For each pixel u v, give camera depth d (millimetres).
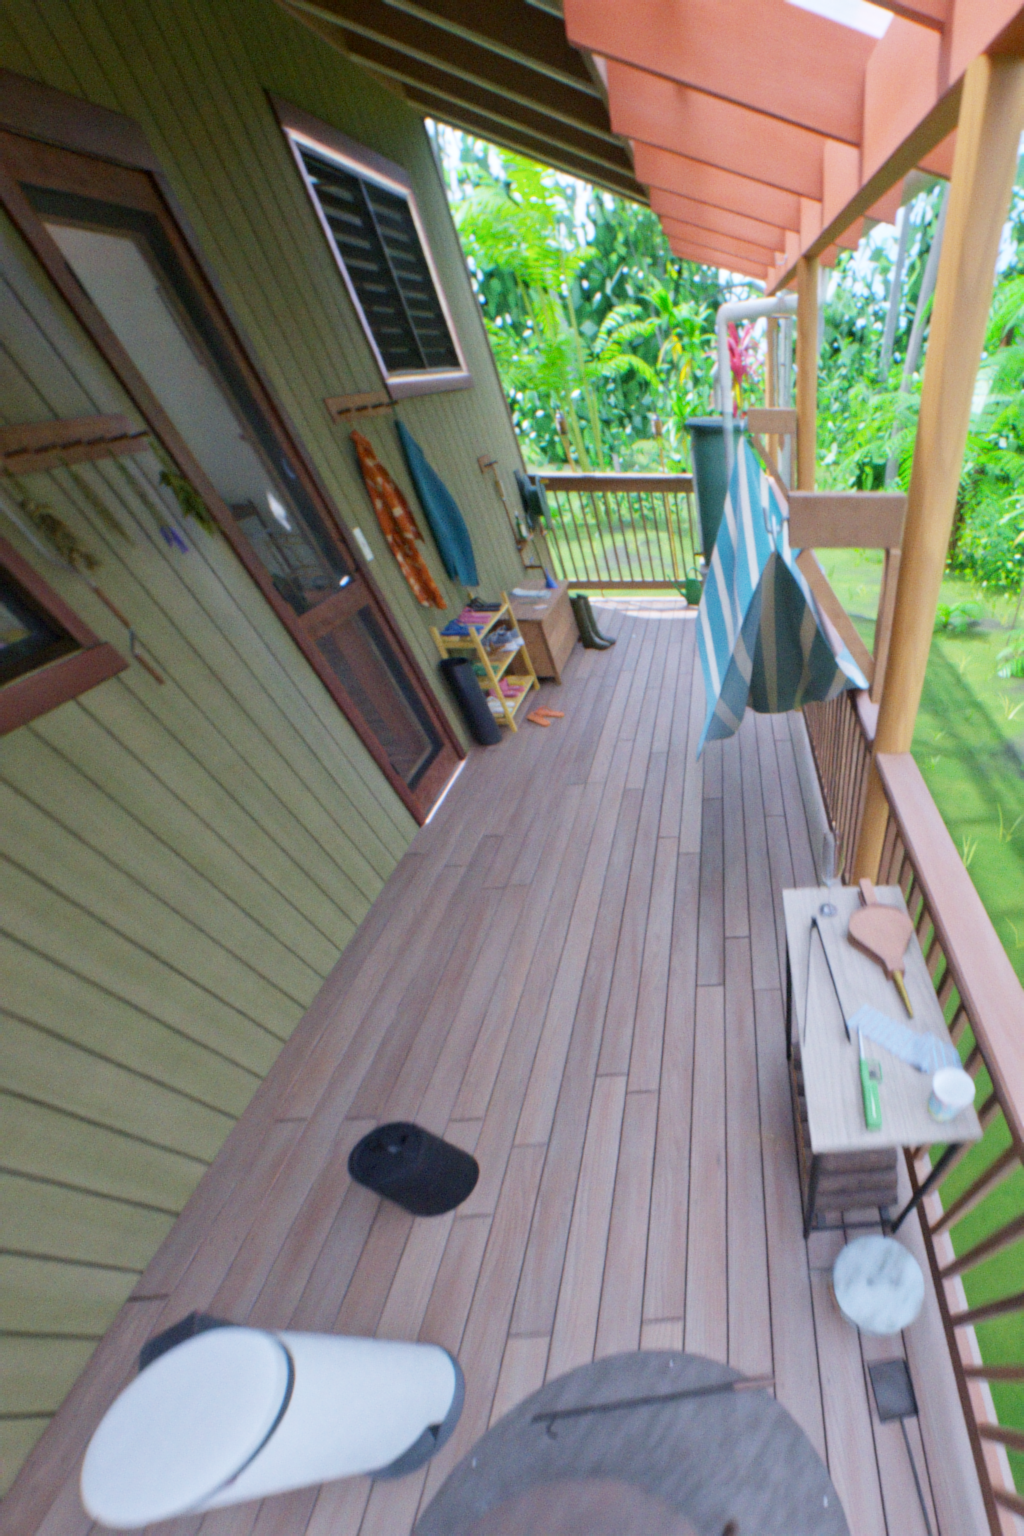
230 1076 1863
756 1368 1443
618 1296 1547
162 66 1864
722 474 4533
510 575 4481
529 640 4051
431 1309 1518
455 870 2782
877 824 1814
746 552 2928
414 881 2720
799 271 2472
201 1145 1753
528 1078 2004
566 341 7205
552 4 1604
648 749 3654
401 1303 1527
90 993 1490
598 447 7904
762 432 2881
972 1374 1243
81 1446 1319
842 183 1603
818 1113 977
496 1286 1558
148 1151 1603
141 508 1702
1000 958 1067
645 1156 1816
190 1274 1565
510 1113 1909
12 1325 1296
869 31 1372
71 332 1549
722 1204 1719
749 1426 1362
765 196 2351
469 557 3516
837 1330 1503
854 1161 1525
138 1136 1581
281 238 2330
